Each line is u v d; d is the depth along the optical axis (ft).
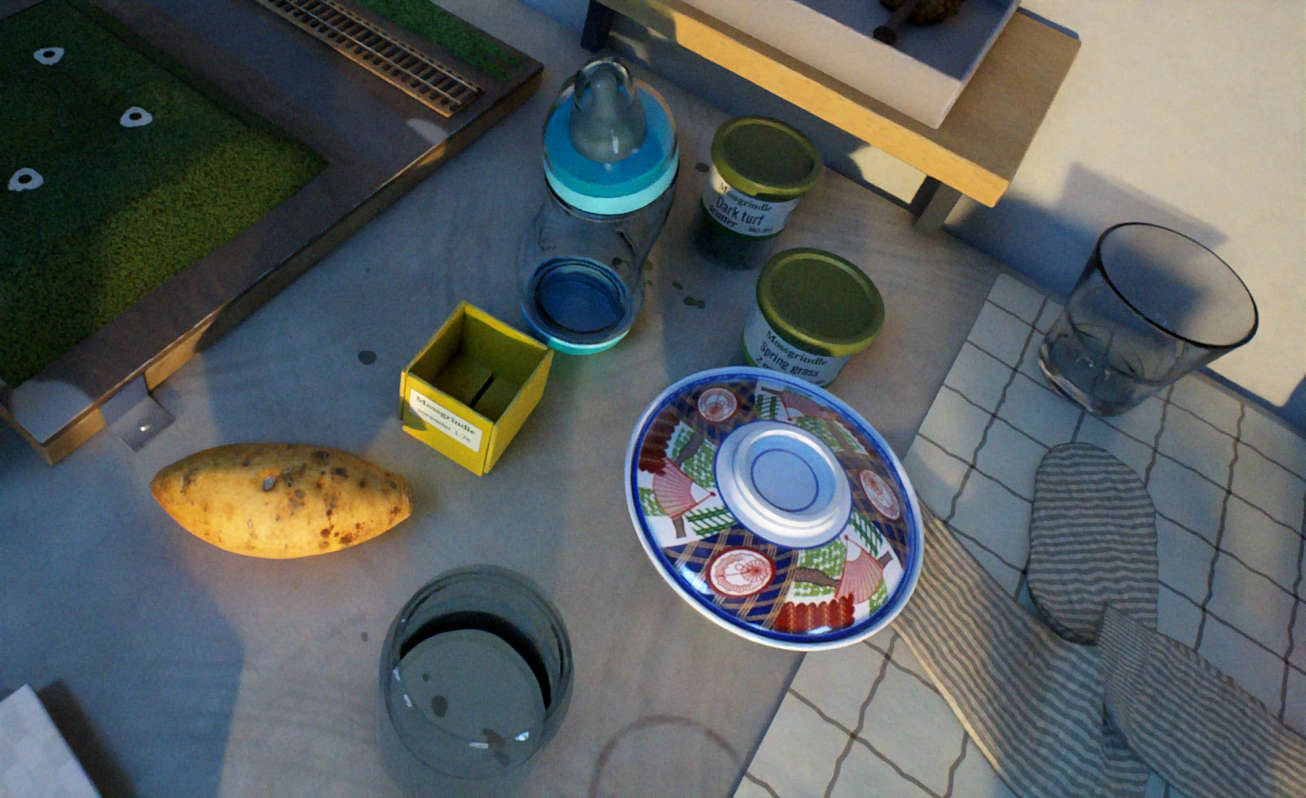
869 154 2.126
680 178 2.080
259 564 1.379
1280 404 1.852
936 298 1.933
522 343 1.537
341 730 1.241
